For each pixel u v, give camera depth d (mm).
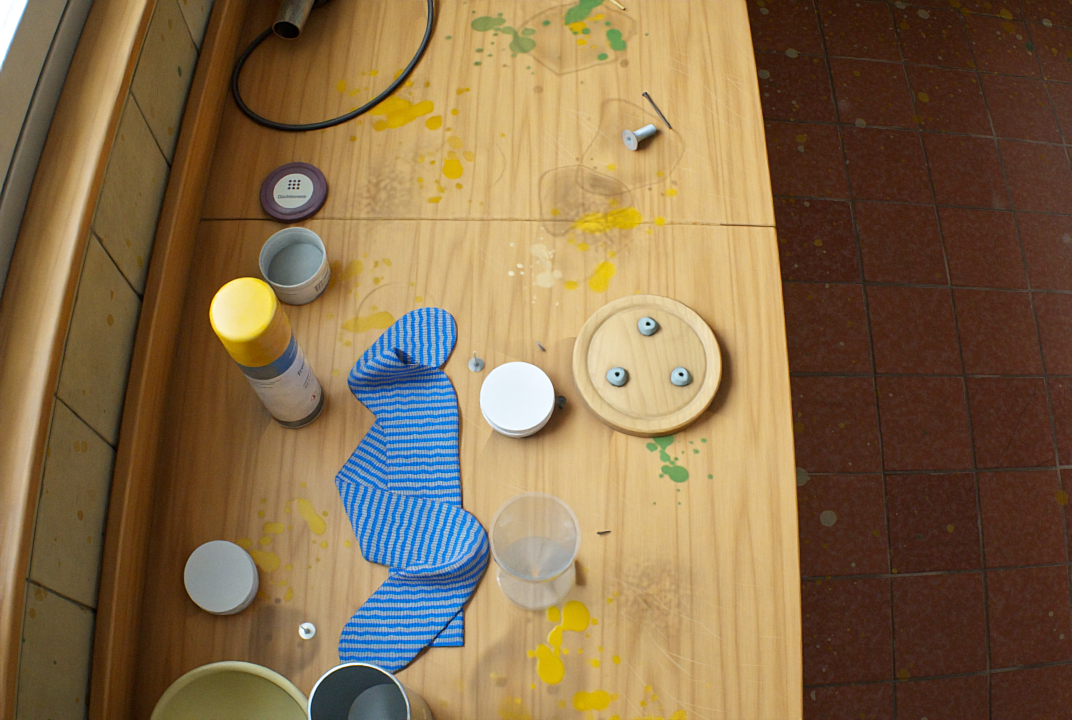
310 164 1069
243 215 1056
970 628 1717
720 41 1141
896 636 1719
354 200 1059
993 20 2321
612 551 904
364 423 959
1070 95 2224
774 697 844
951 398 1907
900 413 1897
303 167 1069
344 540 913
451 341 986
